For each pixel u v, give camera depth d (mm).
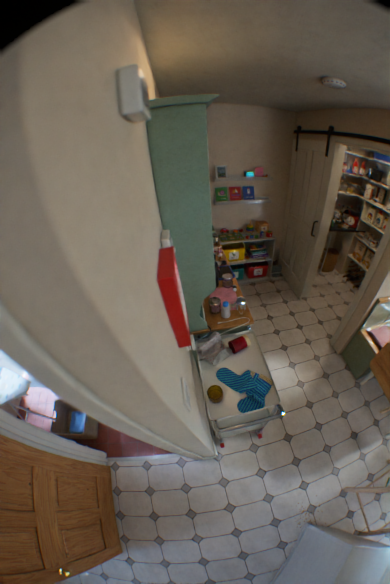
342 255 2961
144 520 1015
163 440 542
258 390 1007
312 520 997
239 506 1145
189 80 698
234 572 720
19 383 907
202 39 258
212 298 1299
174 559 789
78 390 223
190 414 613
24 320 137
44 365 170
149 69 385
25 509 339
